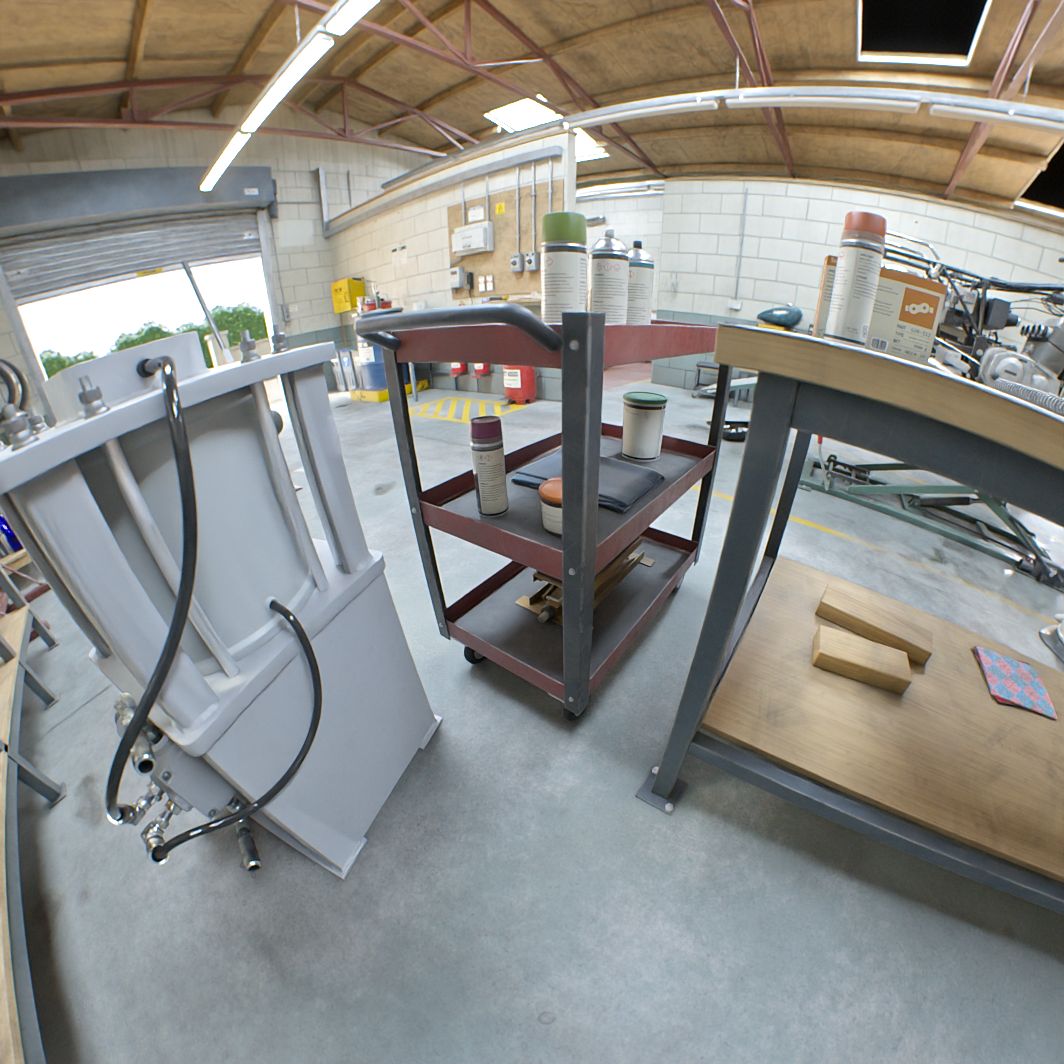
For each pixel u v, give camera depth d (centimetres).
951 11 101.6
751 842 75.2
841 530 184.4
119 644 28.8
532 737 96.5
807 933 59.2
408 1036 45.9
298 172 324.5
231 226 300.0
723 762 66.9
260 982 47.5
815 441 312.9
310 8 103.2
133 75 114.2
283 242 362.2
